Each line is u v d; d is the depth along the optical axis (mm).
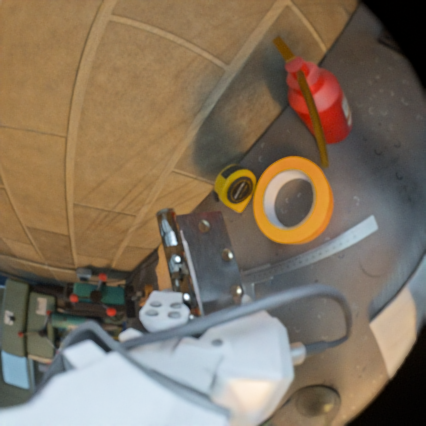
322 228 139
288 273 176
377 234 74
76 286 657
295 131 195
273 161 235
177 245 107
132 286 788
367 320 52
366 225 89
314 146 165
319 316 113
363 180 97
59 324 500
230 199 256
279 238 179
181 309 67
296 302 150
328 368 62
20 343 551
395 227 52
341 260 112
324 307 112
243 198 262
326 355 76
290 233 165
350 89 91
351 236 105
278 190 220
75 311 576
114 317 1038
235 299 115
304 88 68
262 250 227
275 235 185
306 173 155
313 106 60
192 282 101
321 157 51
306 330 120
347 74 86
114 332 992
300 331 126
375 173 81
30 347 588
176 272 101
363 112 83
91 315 599
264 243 227
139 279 733
